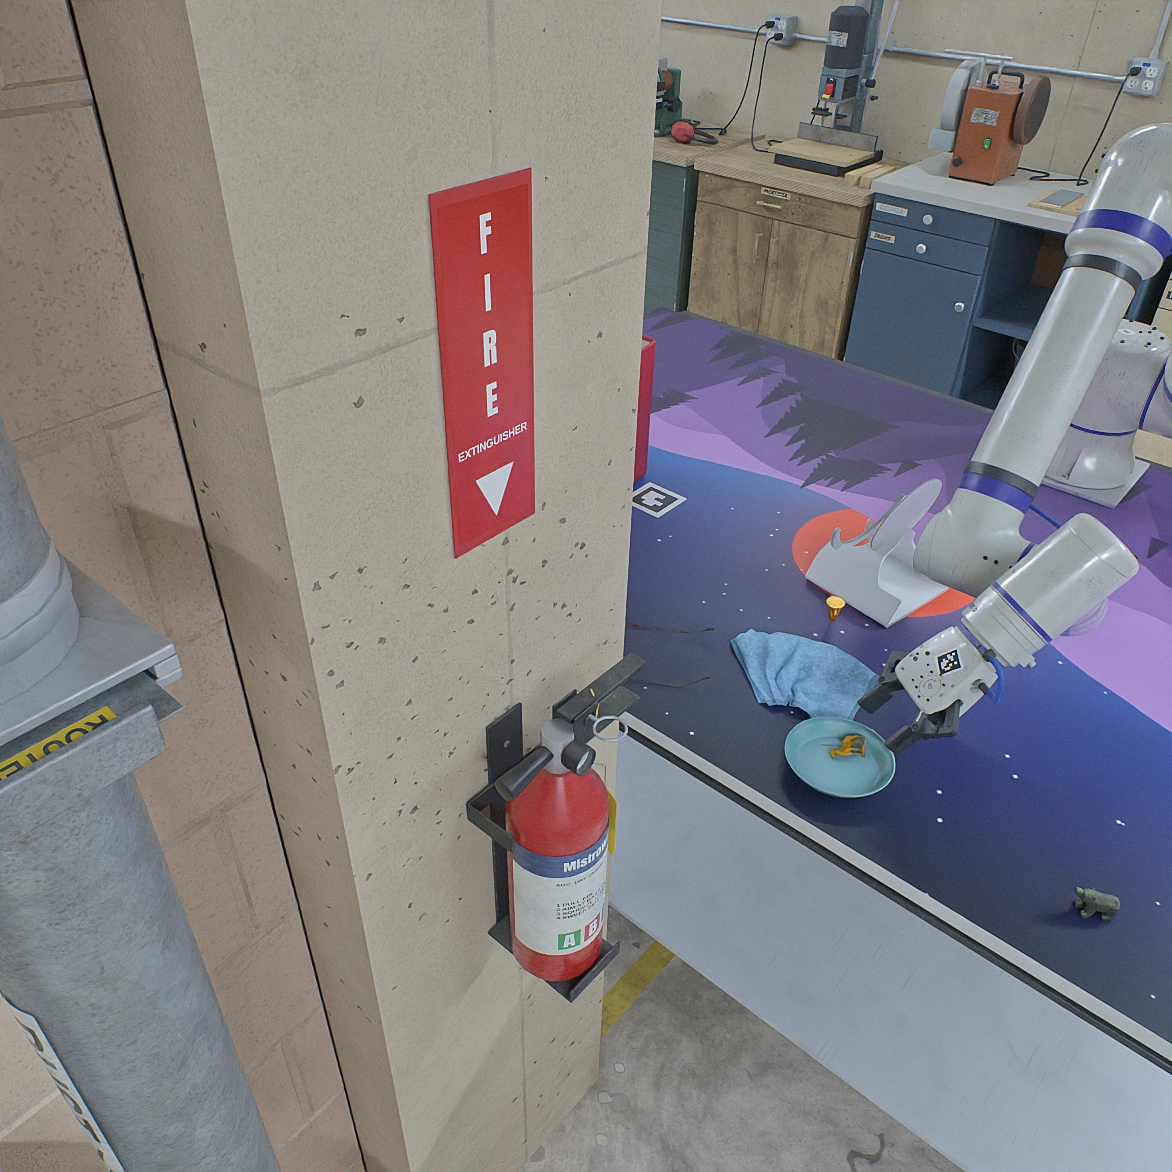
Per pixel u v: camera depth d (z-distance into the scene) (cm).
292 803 94.5
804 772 132.6
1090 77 336.9
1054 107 349.5
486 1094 138.9
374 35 58.3
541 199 74.4
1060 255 368.1
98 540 71.9
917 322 358.7
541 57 68.7
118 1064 57.5
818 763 134.0
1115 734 140.2
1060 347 133.0
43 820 39.6
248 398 63.9
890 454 205.0
